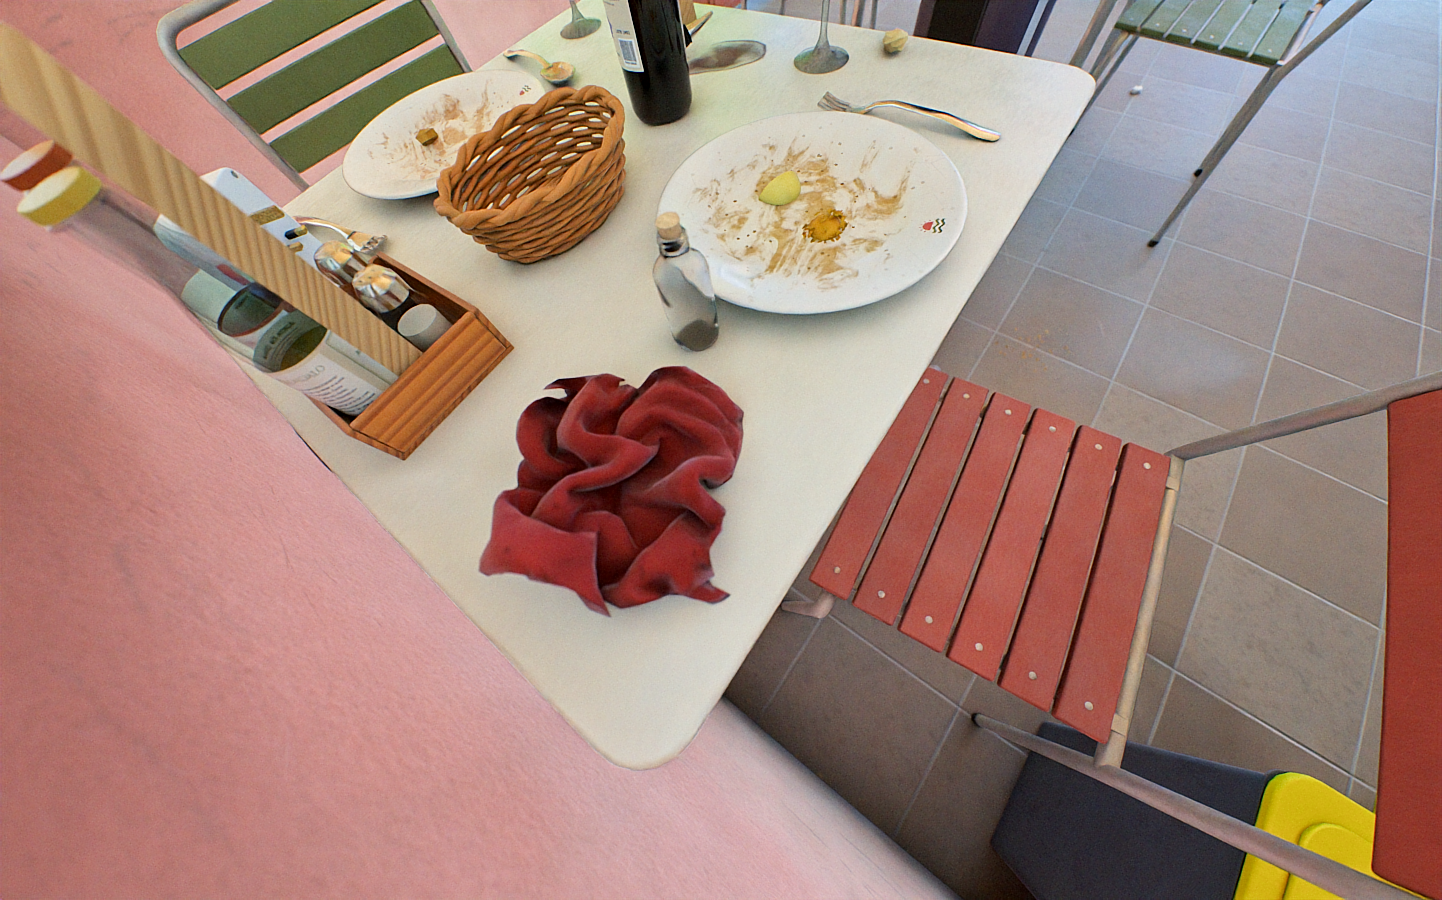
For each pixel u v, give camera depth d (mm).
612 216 392
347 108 768
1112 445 536
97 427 270
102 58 750
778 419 281
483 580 259
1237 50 856
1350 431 921
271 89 693
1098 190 1323
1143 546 483
